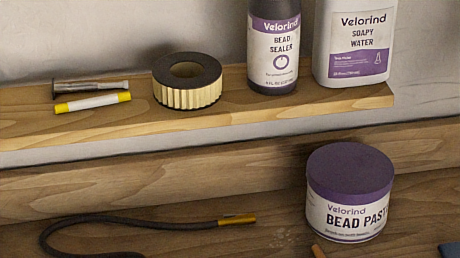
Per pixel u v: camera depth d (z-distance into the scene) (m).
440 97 1.326
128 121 1.085
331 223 1.226
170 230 1.260
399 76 1.289
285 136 1.309
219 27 1.185
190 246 1.234
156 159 1.257
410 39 1.257
